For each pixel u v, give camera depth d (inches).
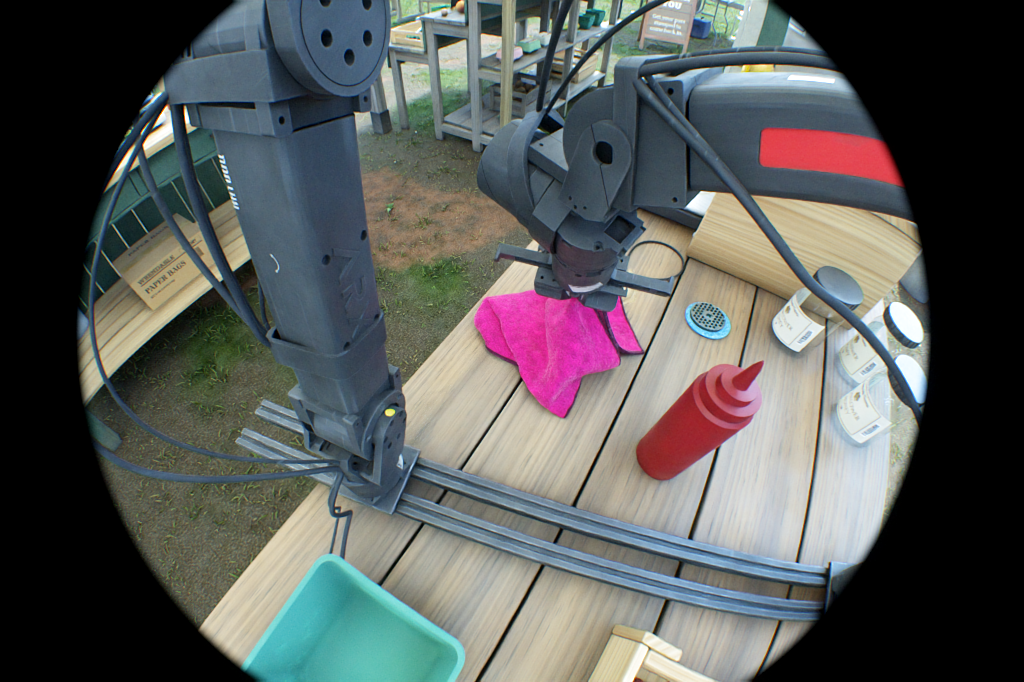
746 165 5.92
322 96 5.43
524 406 17.78
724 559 13.24
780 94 4.95
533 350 18.93
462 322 20.78
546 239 10.11
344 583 12.14
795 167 5.43
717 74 6.56
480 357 19.42
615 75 6.15
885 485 15.18
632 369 19.17
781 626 12.06
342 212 7.08
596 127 6.97
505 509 14.82
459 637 12.24
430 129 107.78
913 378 13.46
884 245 16.72
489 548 14.11
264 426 52.09
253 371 57.52
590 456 16.41
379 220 80.74
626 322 20.81
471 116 101.55
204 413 52.75
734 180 5.76
